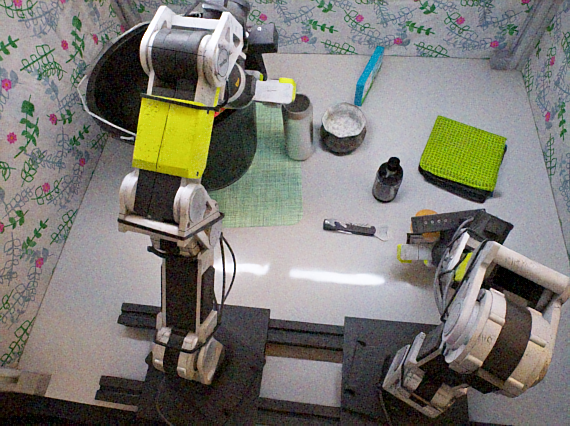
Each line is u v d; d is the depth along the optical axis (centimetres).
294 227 80.1
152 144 37.4
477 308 32.0
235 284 75.2
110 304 75.0
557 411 60.5
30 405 67.2
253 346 64.9
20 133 68.0
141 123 37.5
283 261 76.7
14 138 66.8
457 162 80.2
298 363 67.3
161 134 37.1
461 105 92.5
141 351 70.2
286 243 78.5
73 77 81.1
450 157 80.9
